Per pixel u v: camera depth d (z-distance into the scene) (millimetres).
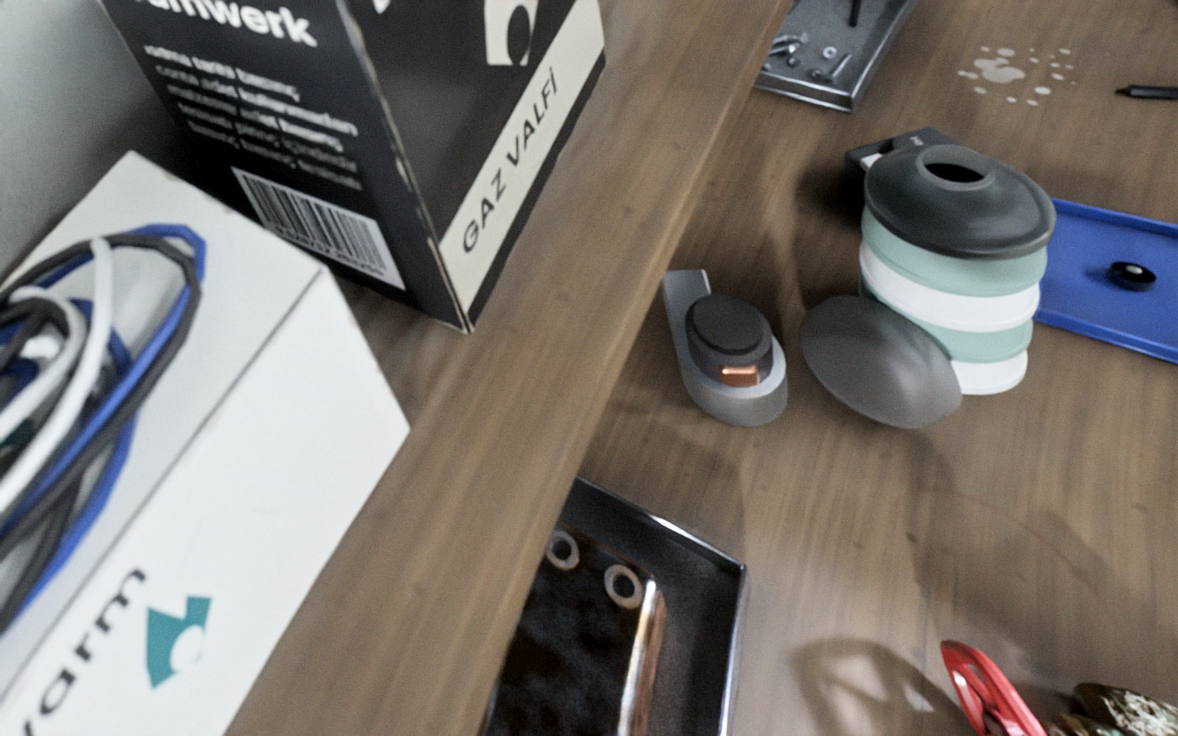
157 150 462
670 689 656
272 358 281
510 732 628
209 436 269
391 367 377
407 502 341
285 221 403
